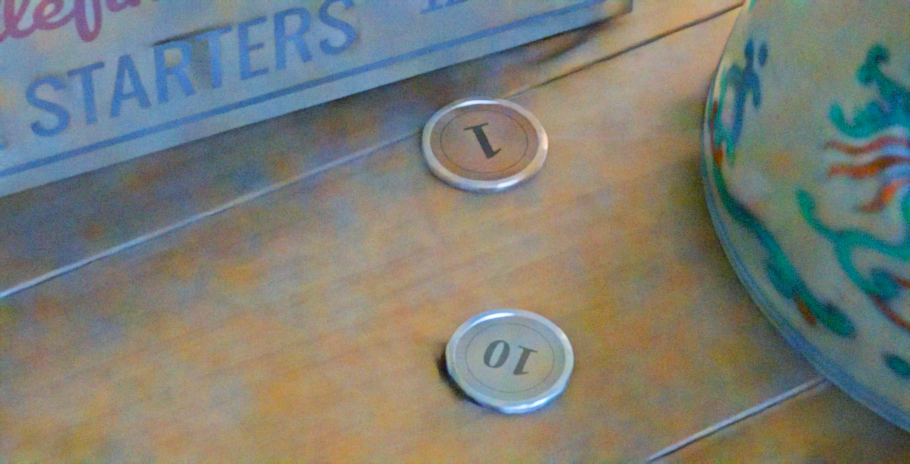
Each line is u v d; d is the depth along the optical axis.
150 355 0.353
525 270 0.365
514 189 0.376
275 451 0.342
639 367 0.353
